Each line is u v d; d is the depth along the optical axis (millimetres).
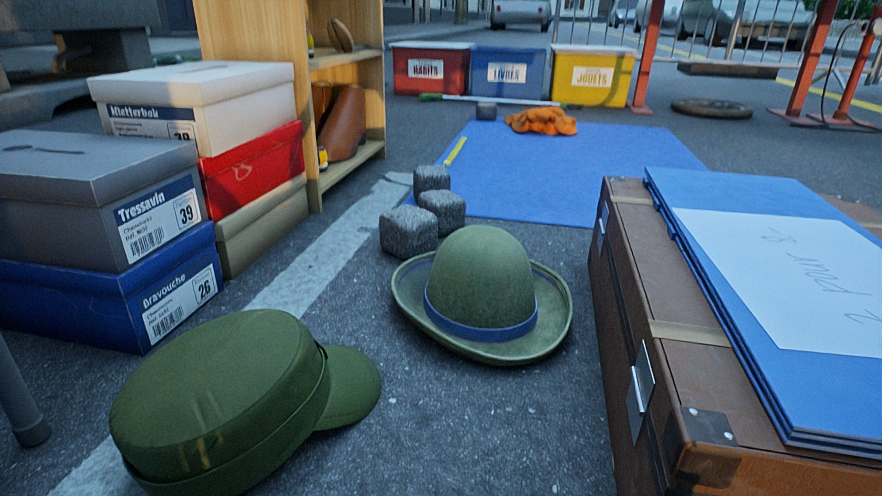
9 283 633
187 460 405
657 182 720
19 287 632
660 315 438
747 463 302
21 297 640
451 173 1383
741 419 324
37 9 1889
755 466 302
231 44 971
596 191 1268
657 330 415
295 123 959
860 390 323
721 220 590
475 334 671
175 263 673
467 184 1297
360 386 561
